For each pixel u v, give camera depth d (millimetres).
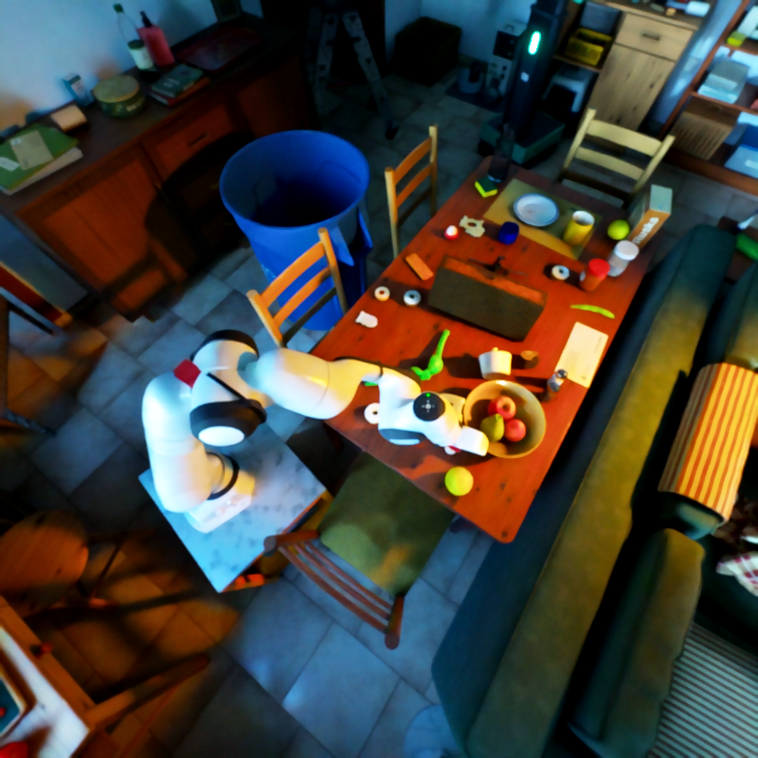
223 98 1780
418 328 1277
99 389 1991
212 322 2180
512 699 811
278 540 877
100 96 1548
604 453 1050
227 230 2194
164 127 1630
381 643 1509
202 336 2139
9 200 1383
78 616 1545
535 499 1287
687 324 1233
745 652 1086
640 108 2558
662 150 1578
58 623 1534
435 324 1284
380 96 2680
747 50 2078
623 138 1641
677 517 928
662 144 1570
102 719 916
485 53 3248
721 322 1245
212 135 1826
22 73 1512
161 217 1824
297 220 2077
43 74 1563
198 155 1821
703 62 2515
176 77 1660
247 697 1433
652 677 760
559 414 1143
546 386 1184
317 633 1523
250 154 1682
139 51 1639
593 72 2720
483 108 3121
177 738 1380
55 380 2014
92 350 2095
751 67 2447
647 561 906
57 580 1206
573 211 1524
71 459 1828
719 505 897
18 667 889
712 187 2710
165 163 1710
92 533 1359
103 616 1545
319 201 1998
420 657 1490
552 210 1506
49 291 1995
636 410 1100
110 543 1665
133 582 1600
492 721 797
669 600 824
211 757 1358
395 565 1225
